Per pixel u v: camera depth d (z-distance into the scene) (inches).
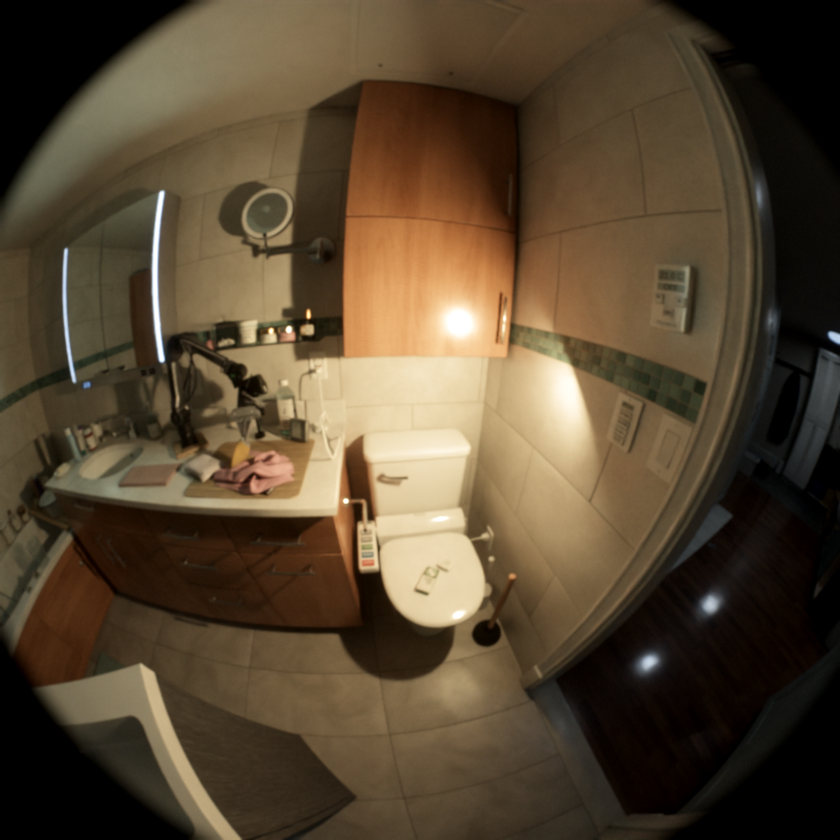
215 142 19.95
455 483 45.79
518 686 30.67
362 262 30.03
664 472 15.62
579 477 25.88
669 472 15.16
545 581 30.72
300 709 24.14
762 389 45.56
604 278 19.96
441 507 47.50
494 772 16.23
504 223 31.11
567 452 27.87
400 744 21.36
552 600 28.70
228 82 9.52
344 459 43.32
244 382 31.65
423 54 12.97
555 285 27.13
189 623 31.30
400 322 34.17
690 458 13.17
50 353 19.52
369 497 53.06
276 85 14.17
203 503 23.10
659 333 15.50
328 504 26.25
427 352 36.55
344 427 42.84
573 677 30.35
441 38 9.93
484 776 15.73
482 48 11.20
